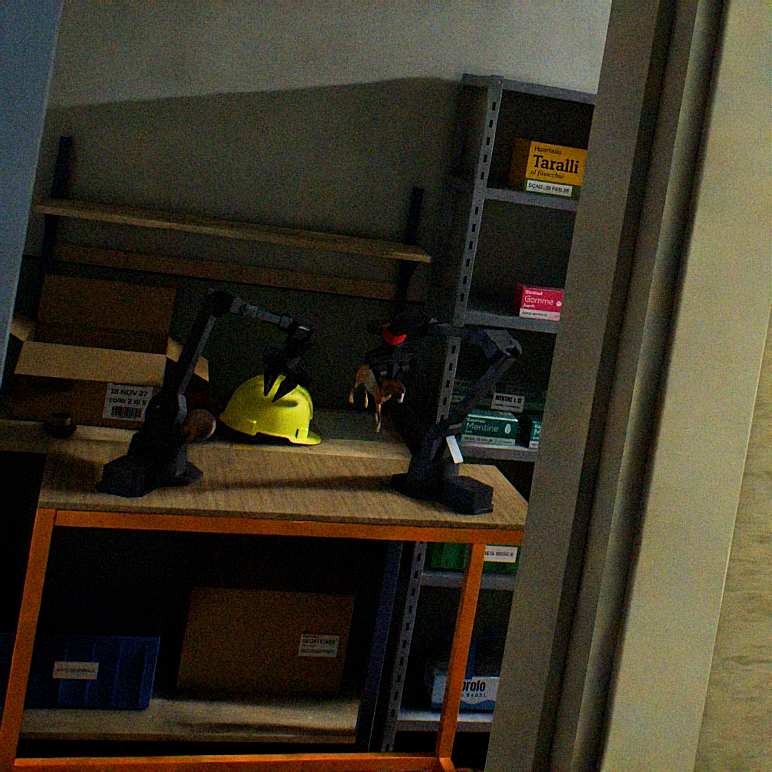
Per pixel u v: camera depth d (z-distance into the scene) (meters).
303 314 3.996
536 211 4.201
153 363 3.423
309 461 3.313
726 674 0.946
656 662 0.914
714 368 0.914
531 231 4.200
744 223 0.915
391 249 3.857
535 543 1.069
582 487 0.951
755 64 0.911
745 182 0.913
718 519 0.922
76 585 3.842
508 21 4.138
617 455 0.920
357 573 4.033
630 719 0.910
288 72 3.942
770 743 0.960
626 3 1.063
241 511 2.861
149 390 3.459
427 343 4.063
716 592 0.925
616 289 0.951
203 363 3.673
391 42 4.030
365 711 3.536
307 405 3.598
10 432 3.254
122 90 3.803
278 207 3.955
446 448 3.262
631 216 0.951
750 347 0.922
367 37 4.007
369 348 4.063
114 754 3.523
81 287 3.660
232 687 3.663
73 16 3.751
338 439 3.687
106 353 3.406
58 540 3.820
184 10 3.842
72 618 3.685
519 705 1.043
